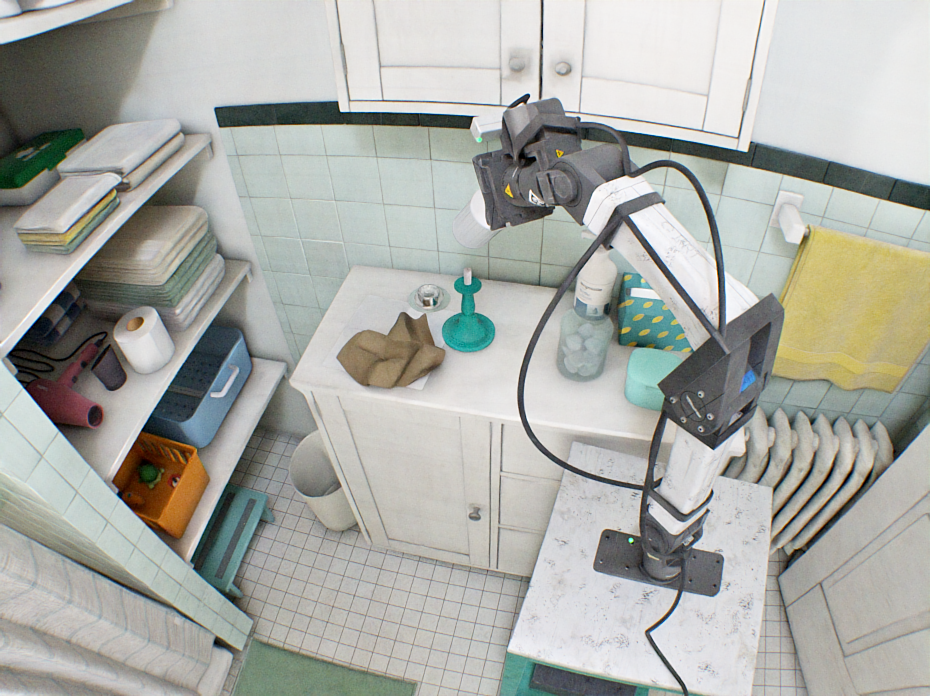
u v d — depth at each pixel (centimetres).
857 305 92.2
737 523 79.9
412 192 109.6
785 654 130.4
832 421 127.9
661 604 72.1
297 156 108.5
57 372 109.4
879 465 109.3
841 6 63.7
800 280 92.2
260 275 137.7
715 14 58.3
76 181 86.3
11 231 87.7
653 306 99.1
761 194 91.0
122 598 91.5
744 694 60.9
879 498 101.4
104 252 105.8
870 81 69.8
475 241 88.2
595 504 84.3
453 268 121.8
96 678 79.1
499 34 68.2
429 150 101.9
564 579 76.1
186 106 103.9
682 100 68.2
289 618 147.9
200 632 120.6
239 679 132.9
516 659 72.7
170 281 108.8
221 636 128.5
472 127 66.2
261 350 161.2
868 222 87.1
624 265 110.8
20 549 67.5
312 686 133.0
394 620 148.2
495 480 112.9
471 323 103.7
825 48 68.7
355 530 168.5
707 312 45.7
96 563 104.5
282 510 173.4
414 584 156.0
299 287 136.9
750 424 119.2
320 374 101.7
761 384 50.2
